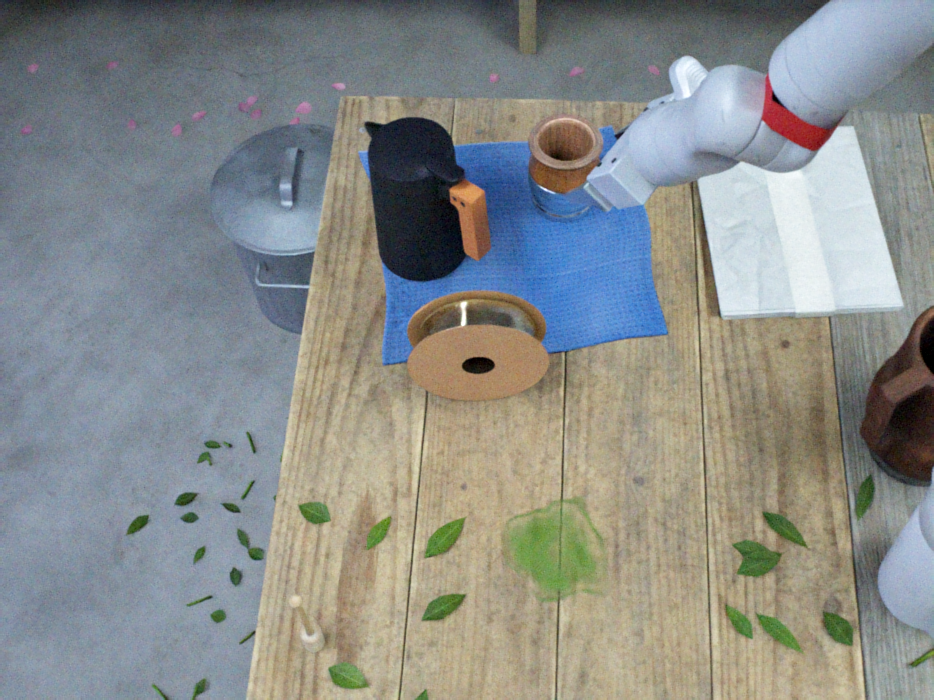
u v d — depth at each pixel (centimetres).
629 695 111.2
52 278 251.1
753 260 135.1
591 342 131.3
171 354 240.2
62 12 294.3
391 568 118.7
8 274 252.1
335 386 129.7
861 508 120.0
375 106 150.7
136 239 255.7
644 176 111.3
